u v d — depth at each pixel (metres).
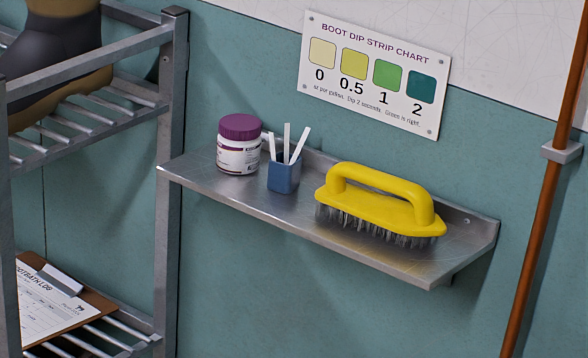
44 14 1.673
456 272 1.654
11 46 1.694
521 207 1.544
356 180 1.559
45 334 2.011
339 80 1.618
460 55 1.497
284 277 1.857
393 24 1.535
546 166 1.495
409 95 1.562
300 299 1.857
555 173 1.446
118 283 2.108
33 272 2.156
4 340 1.746
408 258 1.534
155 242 1.946
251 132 1.647
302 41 1.626
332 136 1.677
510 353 1.612
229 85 1.747
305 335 1.887
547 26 1.409
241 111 1.756
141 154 1.923
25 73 1.665
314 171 1.702
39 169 2.096
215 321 2.000
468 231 1.595
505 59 1.462
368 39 1.561
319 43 1.610
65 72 1.595
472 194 1.581
